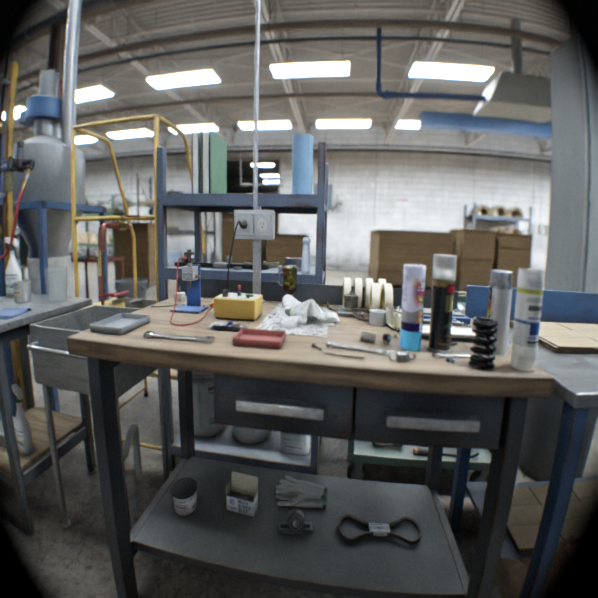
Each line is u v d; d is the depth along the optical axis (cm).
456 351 89.7
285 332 95.5
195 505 127.1
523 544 104.6
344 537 115.8
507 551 105.5
